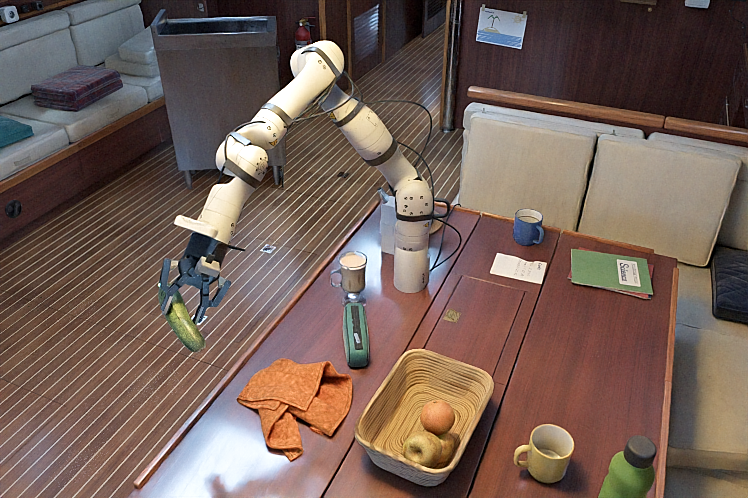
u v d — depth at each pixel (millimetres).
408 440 1230
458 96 4283
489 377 1376
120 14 4145
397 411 1404
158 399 2369
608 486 1103
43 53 3673
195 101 3343
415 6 5987
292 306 1707
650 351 1574
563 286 1787
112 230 3321
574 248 1943
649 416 1403
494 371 1522
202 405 1409
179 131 3428
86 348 2591
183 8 4200
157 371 2488
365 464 1296
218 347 2602
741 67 3285
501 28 3926
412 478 1245
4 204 3080
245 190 1235
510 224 2054
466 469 1287
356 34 4944
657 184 2245
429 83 5139
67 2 3833
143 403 2353
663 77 3698
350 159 4011
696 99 3689
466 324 1653
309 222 3395
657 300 1739
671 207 2254
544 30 3830
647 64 3696
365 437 1294
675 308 1693
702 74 3605
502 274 1831
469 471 1283
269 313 2780
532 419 1395
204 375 2472
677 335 1899
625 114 2369
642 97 3806
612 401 1439
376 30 5276
